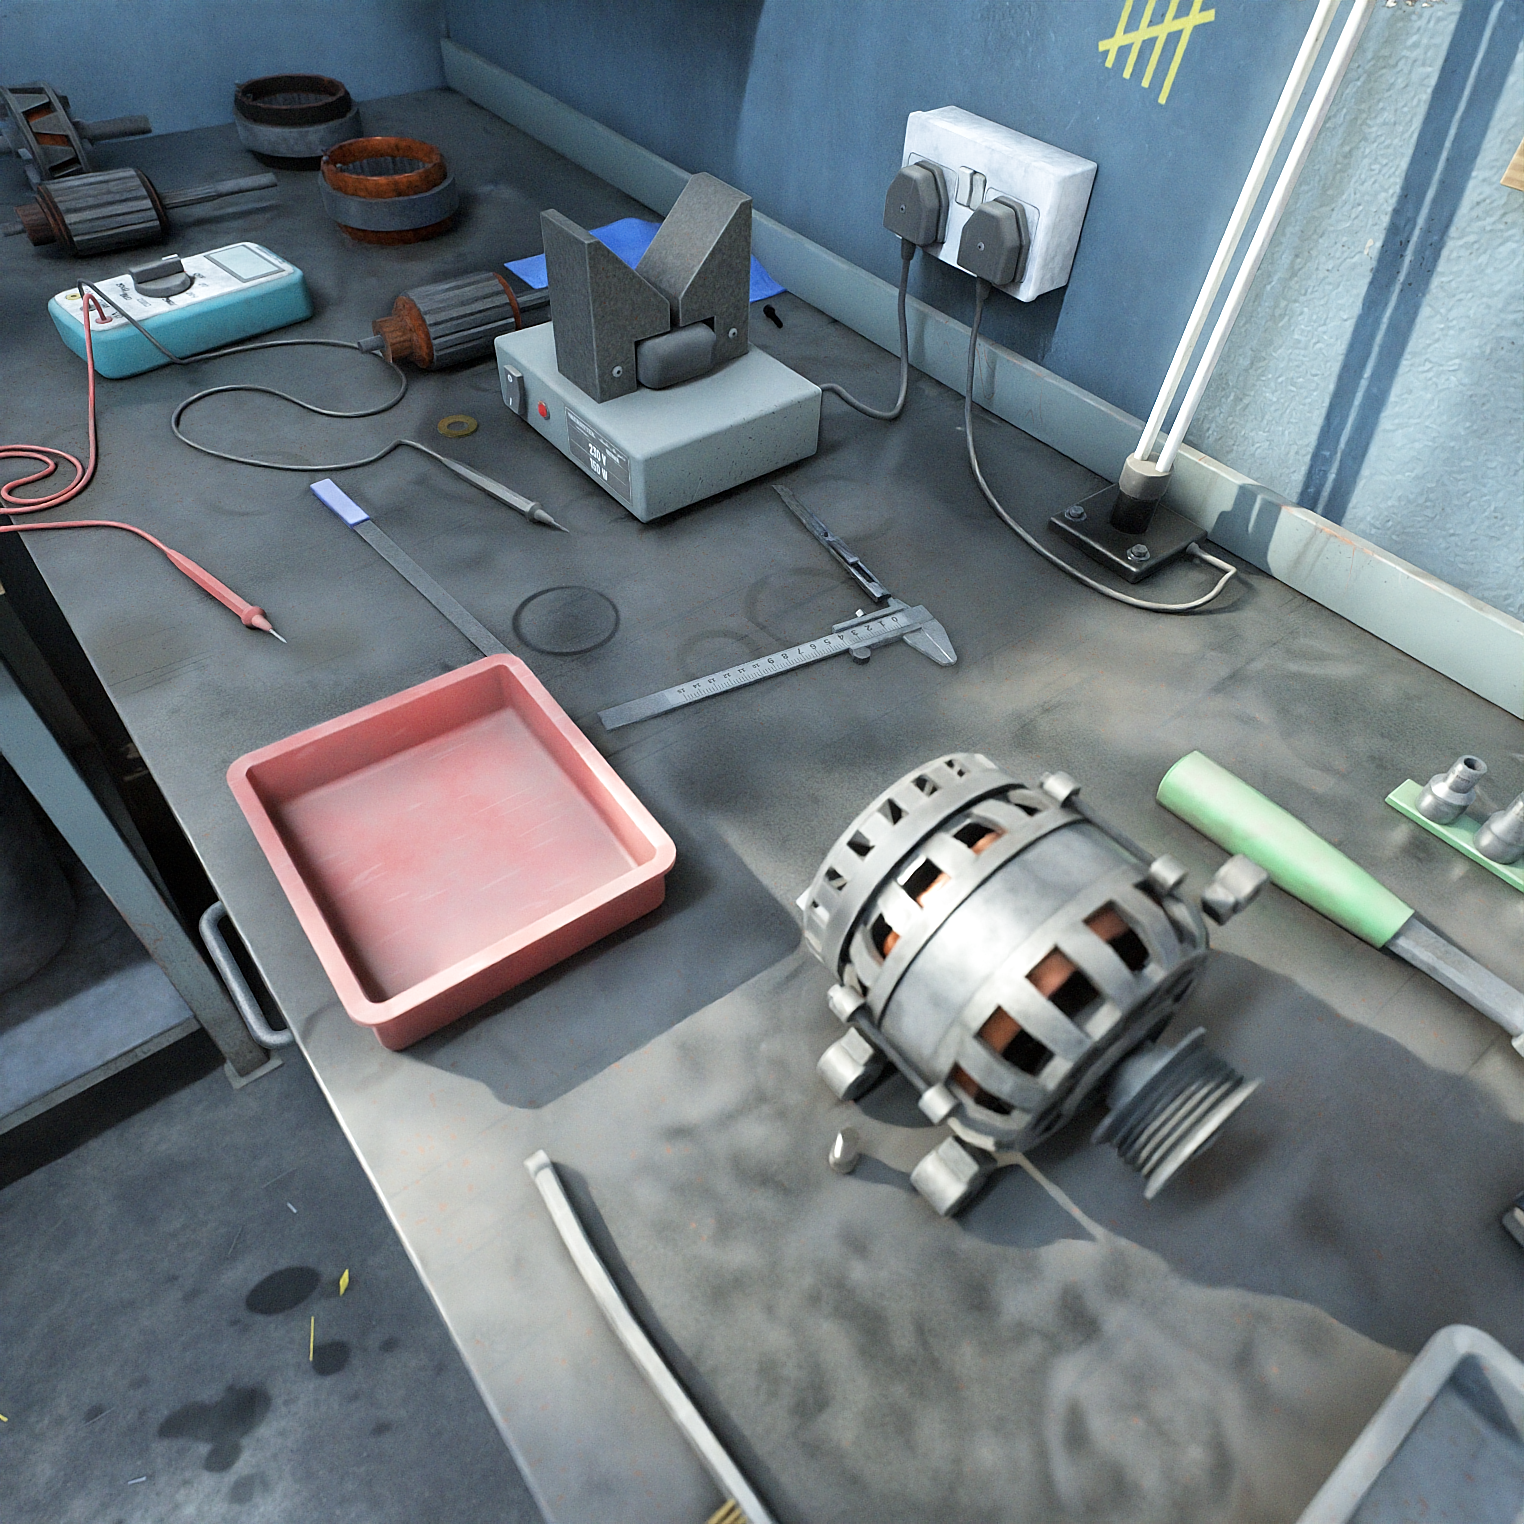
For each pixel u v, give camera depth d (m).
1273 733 0.635
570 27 1.139
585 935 0.509
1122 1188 0.450
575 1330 0.406
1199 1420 0.394
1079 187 0.731
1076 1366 0.404
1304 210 0.641
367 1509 1.092
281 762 0.547
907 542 0.751
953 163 0.769
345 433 0.818
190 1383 1.161
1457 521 0.649
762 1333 0.408
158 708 0.617
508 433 0.827
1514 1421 0.383
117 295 0.866
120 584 0.689
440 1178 0.443
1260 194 0.657
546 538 0.739
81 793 0.990
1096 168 0.730
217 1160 1.319
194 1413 1.142
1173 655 0.679
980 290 0.776
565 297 0.713
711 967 0.514
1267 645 0.688
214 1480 1.105
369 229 1.025
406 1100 0.464
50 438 0.797
